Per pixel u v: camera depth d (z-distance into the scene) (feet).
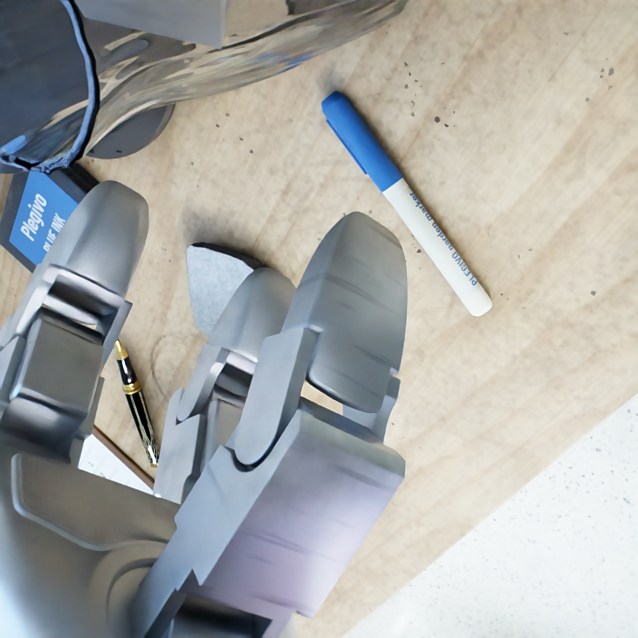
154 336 1.860
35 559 0.508
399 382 0.532
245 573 0.467
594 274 1.241
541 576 5.660
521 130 1.183
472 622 6.295
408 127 1.271
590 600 5.542
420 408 1.562
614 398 1.335
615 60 1.071
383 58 1.233
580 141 1.148
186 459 0.752
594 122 1.125
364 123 1.293
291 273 1.551
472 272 1.348
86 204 0.739
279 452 0.453
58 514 0.552
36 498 0.553
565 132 1.153
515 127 1.185
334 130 1.309
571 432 1.413
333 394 0.491
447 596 6.286
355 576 1.946
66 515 0.556
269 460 0.458
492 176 1.243
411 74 1.224
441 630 6.543
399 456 0.495
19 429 0.684
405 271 0.561
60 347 0.679
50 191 1.695
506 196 1.248
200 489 0.507
